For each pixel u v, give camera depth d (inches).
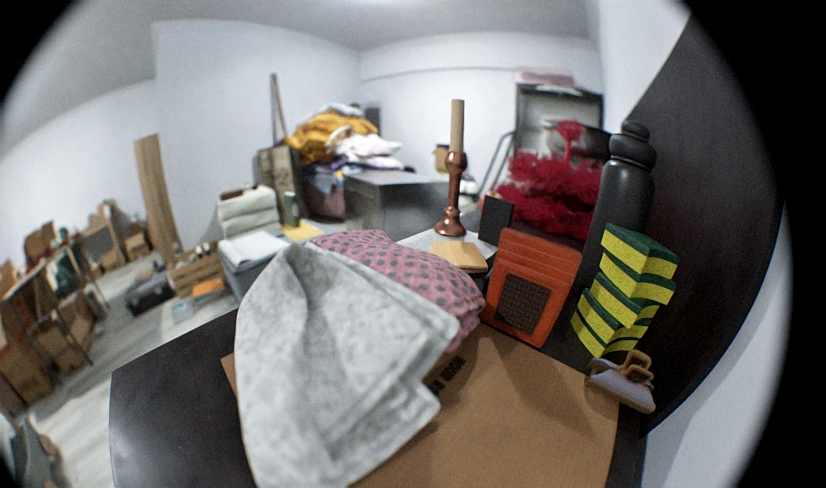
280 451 4.04
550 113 69.71
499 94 81.89
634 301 5.36
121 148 63.60
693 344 3.42
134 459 3.36
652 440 3.96
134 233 87.23
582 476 3.35
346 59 99.66
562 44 46.17
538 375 6.89
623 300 5.80
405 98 109.73
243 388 5.55
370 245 10.86
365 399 5.65
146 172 54.81
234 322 10.00
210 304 52.24
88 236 63.86
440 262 10.12
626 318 5.68
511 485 3.89
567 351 7.78
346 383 5.93
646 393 3.86
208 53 46.37
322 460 3.99
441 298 7.98
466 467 4.62
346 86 109.49
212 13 31.60
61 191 39.58
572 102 59.35
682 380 3.40
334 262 8.62
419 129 115.61
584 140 22.29
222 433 5.33
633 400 4.17
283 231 62.01
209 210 78.27
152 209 62.48
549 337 8.64
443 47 79.80
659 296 5.04
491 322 9.58
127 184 75.50
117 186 70.75
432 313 7.49
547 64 57.74
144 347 36.54
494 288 8.89
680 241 6.05
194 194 70.48
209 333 9.22
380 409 5.72
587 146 22.49
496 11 42.31
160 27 22.85
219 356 8.10
